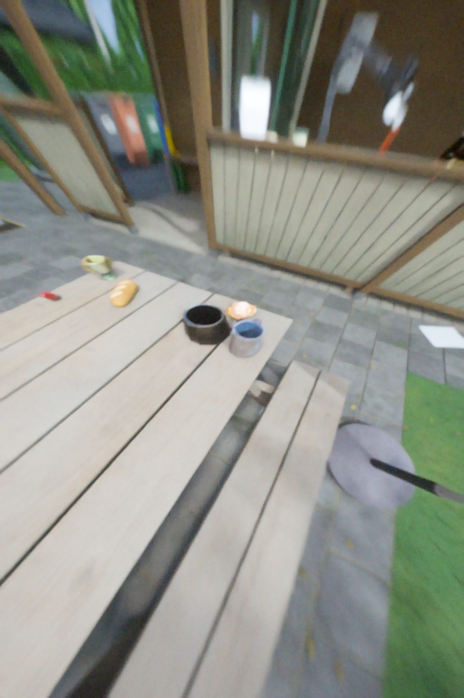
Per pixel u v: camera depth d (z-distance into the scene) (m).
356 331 1.396
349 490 0.763
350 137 1.847
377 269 1.336
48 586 0.196
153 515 0.234
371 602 0.631
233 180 1.192
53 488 0.242
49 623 0.183
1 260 1.634
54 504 0.233
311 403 0.617
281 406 0.604
